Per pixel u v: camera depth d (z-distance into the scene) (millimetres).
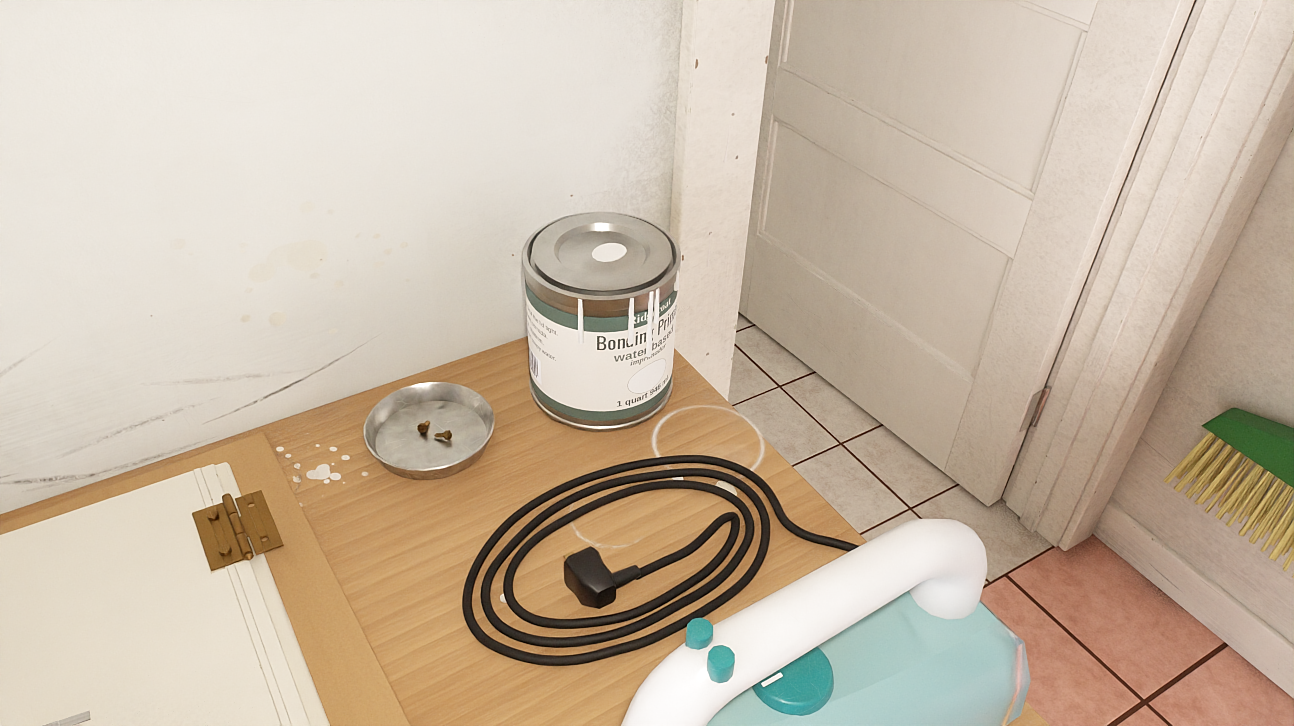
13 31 507
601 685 572
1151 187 1436
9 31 506
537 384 735
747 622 439
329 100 616
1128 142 1400
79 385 636
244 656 553
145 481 675
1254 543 1512
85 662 547
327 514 663
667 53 732
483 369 781
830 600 449
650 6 701
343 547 642
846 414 2092
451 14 626
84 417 650
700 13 706
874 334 1974
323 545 643
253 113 596
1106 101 1399
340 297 702
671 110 765
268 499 666
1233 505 1545
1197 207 1386
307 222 656
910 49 1663
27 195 555
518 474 696
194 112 577
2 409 618
